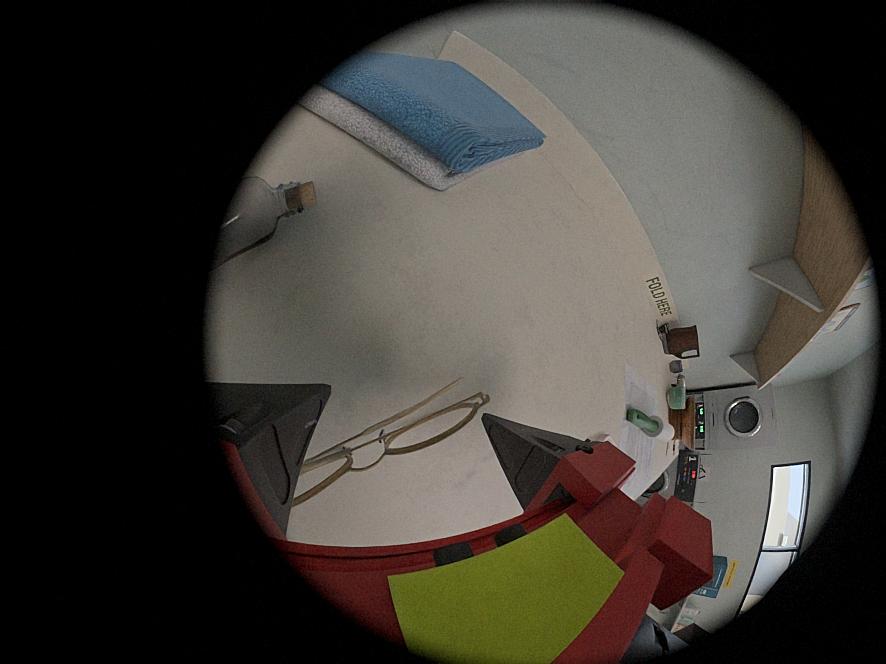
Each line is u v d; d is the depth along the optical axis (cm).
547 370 17.3
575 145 26.2
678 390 60.5
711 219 31.4
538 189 23.9
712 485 135.9
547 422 16.0
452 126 6.6
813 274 16.2
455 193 13.2
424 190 10.9
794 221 16.3
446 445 9.5
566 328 20.9
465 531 8.2
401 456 7.4
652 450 40.9
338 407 5.7
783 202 15.4
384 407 7.6
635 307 47.1
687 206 31.7
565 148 27.2
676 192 29.9
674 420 64.1
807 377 78.6
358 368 7.0
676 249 44.3
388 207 8.8
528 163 24.1
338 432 5.3
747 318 56.2
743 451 127.0
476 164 11.4
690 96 10.0
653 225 40.4
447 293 11.7
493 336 13.9
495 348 13.8
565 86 15.6
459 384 11.2
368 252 7.9
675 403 59.4
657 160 25.0
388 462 6.8
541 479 6.0
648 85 11.5
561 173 32.9
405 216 9.8
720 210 28.1
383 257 8.6
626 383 31.4
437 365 10.4
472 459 10.4
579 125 22.9
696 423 149.3
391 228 9.0
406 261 9.8
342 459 5.0
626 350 34.4
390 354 8.4
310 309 5.2
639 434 33.6
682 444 150.5
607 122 21.0
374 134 5.5
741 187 20.2
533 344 16.7
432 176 9.6
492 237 15.6
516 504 11.6
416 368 9.4
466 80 8.9
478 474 10.4
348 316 6.9
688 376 138.7
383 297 8.5
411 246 10.1
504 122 12.0
